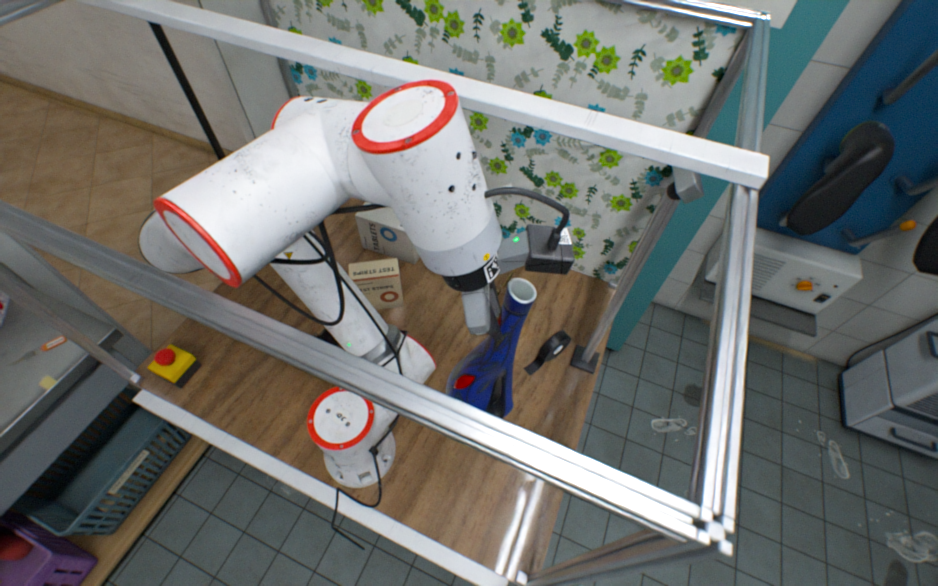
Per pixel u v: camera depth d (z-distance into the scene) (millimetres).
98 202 2519
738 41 703
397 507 883
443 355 1085
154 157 2766
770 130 1412
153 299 347
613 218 1063
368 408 782
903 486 1721
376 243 1242
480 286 415
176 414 984
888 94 1123
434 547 846
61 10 2371
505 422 283
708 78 759
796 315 1676
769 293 1680
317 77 1116
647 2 701
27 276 1316
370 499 890
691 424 1844
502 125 997
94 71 2668
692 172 593
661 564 312
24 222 379
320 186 341
